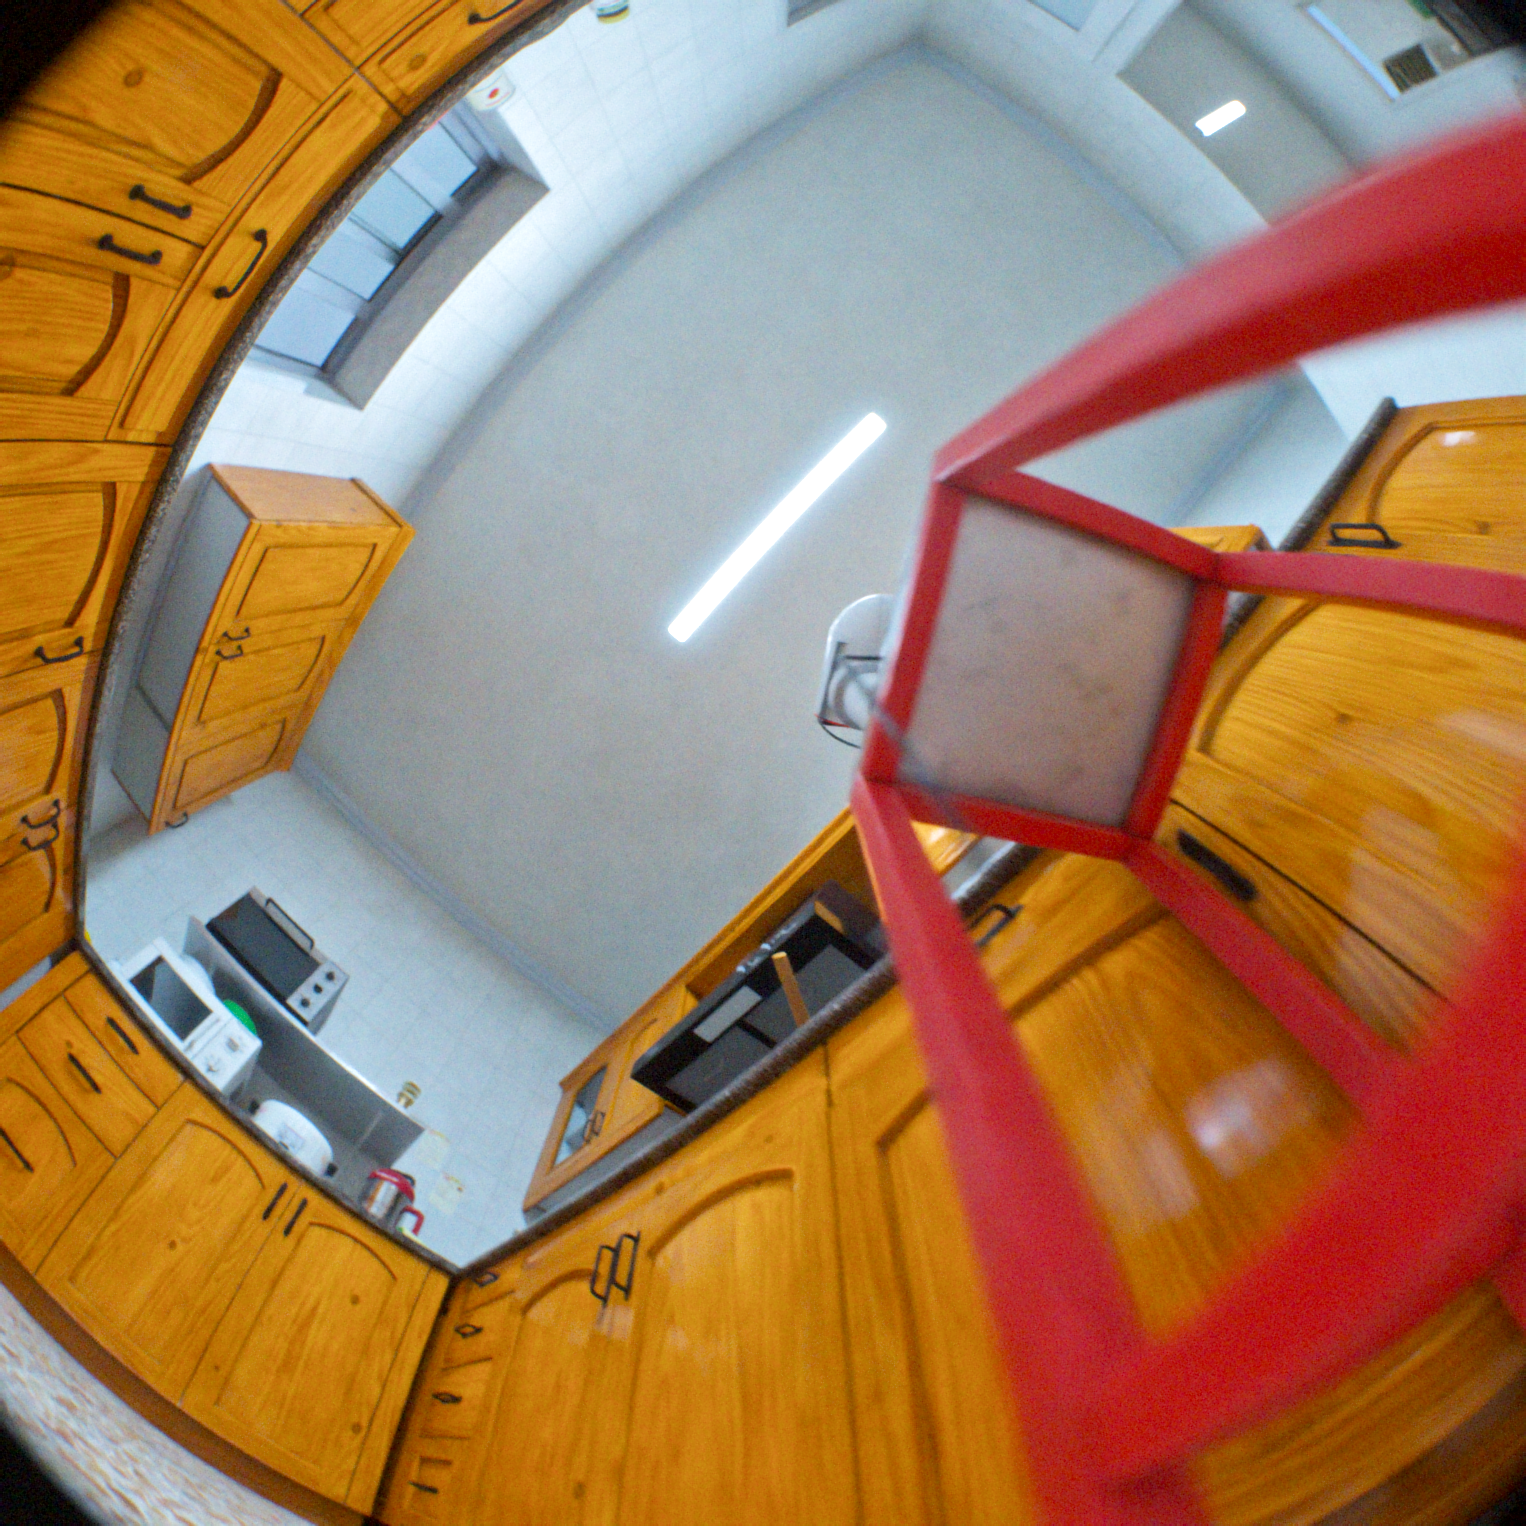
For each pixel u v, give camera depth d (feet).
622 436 7.379
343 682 8.208
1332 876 1.267
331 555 5.090
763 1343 1.566
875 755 1.735
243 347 1.772
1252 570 1.400
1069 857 2.319
